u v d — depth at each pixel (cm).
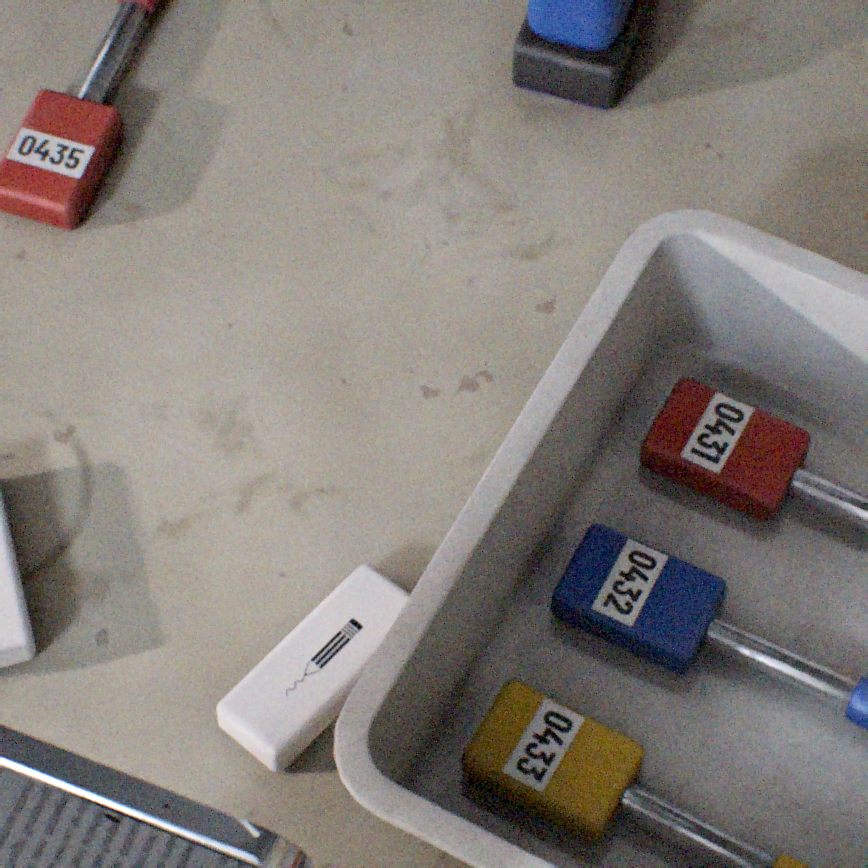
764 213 71.8
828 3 75.9
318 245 71.1
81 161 71.0
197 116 73.5
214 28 75.3
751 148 73.0
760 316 66.7
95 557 65.8
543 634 64.3
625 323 65.0
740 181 72.4
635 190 72.2
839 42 75.1
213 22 75.4
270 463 67.3
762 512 65.3
